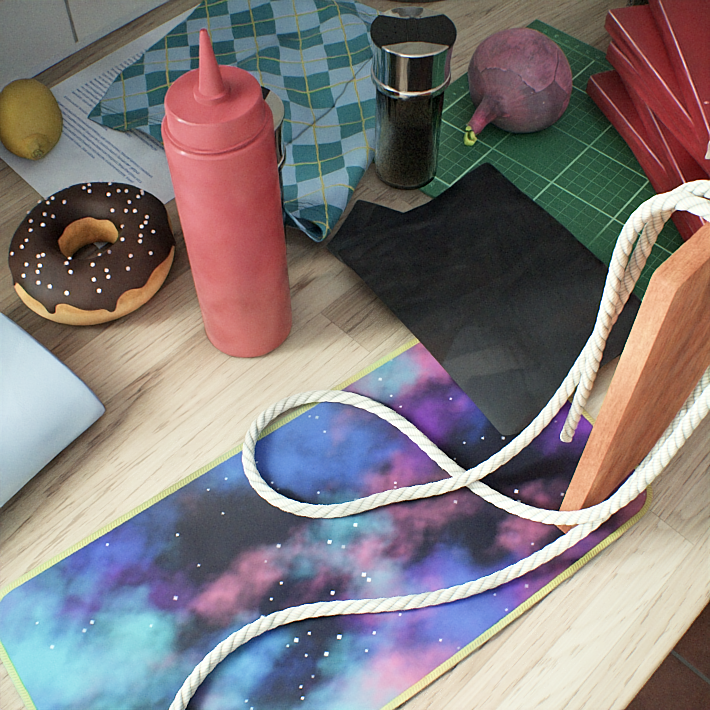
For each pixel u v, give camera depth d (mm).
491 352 520
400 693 426
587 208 602
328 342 544
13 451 469
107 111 660
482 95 607
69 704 421
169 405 520
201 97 404
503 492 486
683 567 462
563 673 432
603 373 531
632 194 610
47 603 450
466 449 501
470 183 594
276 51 677
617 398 366
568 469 494
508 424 505
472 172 601
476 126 590
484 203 583
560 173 621
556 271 549
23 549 469
